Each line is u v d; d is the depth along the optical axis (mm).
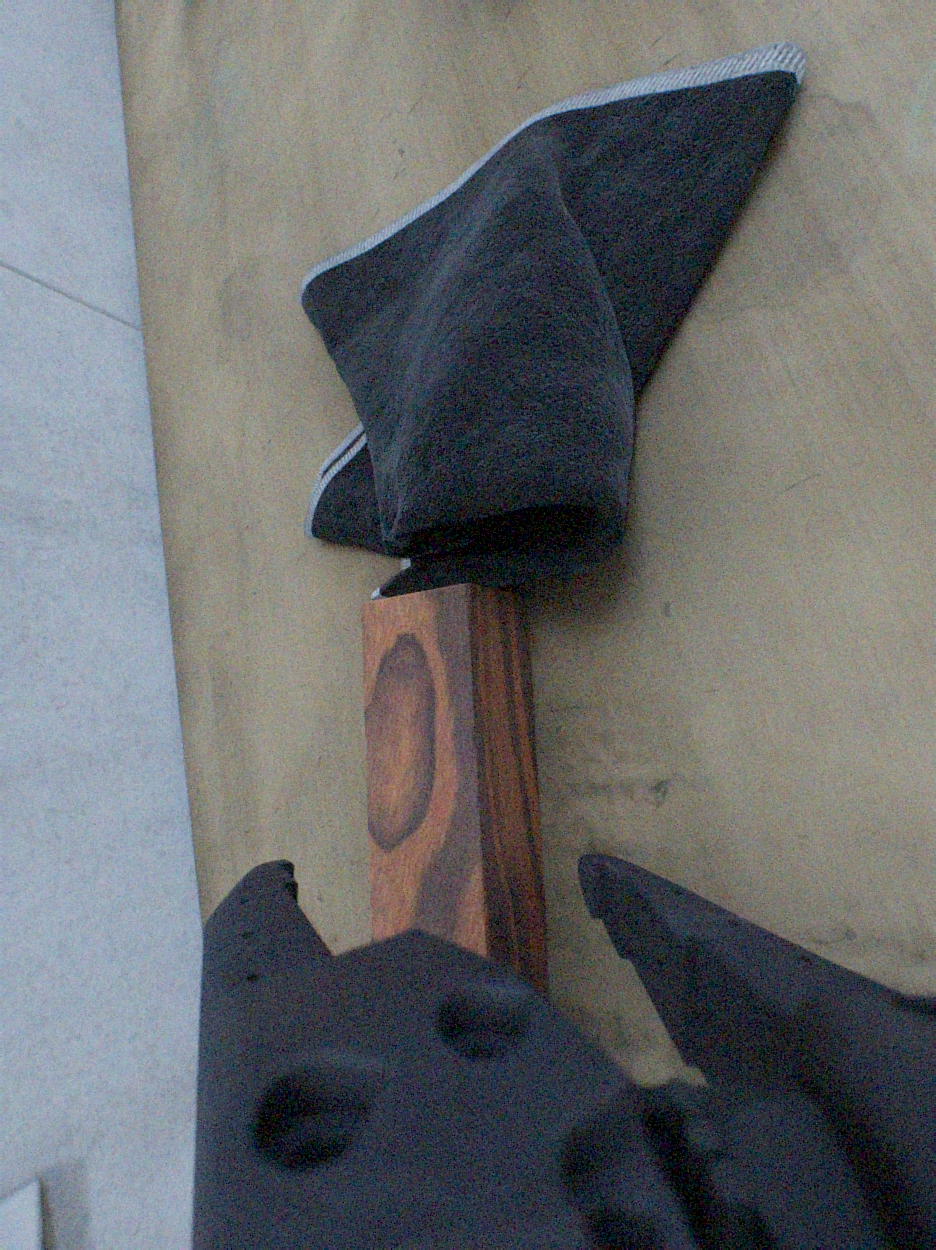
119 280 367
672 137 111
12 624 248
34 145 348
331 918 190
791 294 99
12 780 229
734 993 53
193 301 299
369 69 193
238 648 246
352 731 185
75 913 230
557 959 128
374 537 164
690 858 108
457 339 107
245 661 241
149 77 375
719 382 108
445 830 115
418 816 121
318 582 203
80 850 239
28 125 350
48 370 304
